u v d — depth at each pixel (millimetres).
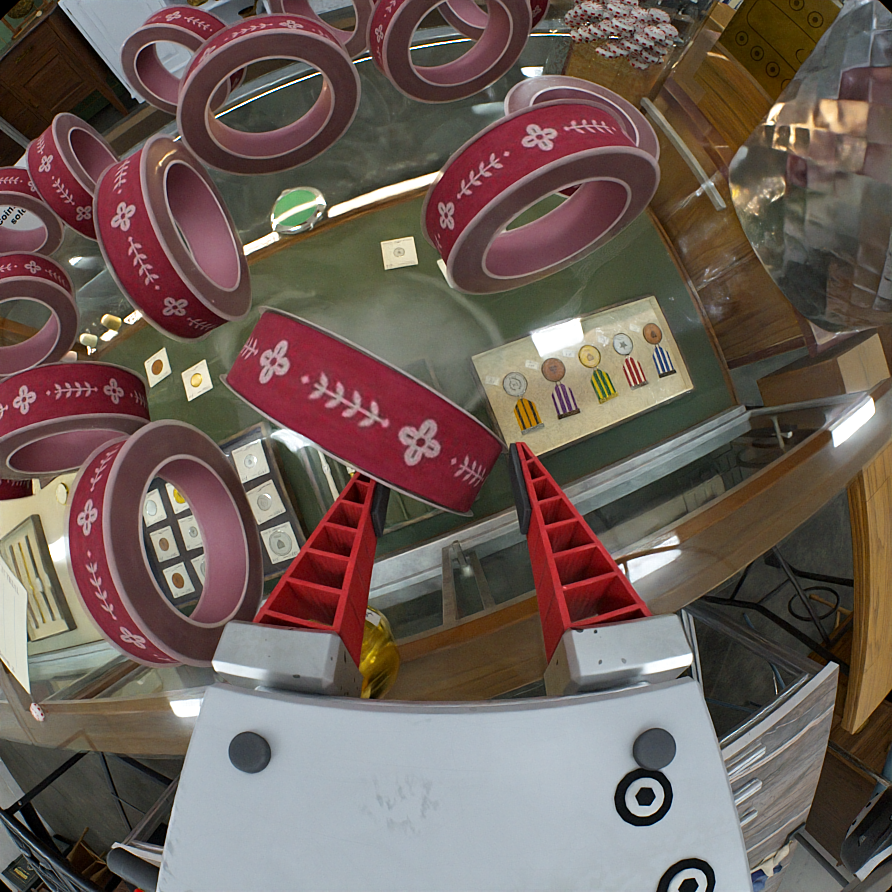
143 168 88
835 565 1140
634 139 178
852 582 619
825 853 480
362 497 111
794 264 170
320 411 87
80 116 1047
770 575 1128
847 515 1147
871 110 56
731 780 364
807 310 189
